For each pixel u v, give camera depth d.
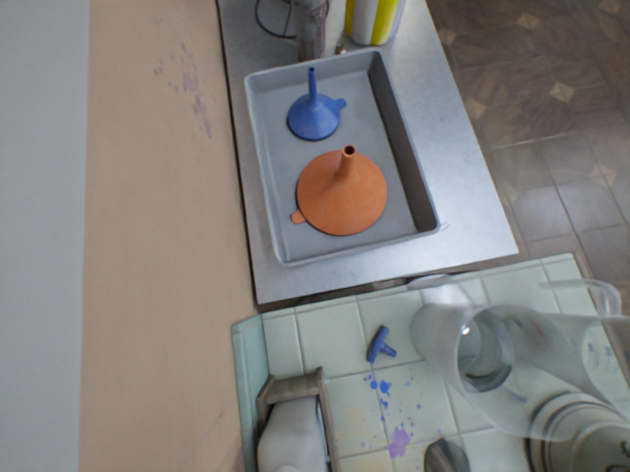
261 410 0.288
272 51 0.481
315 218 0.382
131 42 0.199
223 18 0.504
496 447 0.336
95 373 0.119
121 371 0.133
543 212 1.275
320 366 0.362
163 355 0.167
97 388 0.118
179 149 0.246
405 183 0.409
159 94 0.227
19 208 0.100
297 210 0.406
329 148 0.428
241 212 0.426
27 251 0.100
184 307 0.203
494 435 0.339
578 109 1.397
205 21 0.427
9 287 0.092
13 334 0.091
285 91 0.456
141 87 0.201
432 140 0.428
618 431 0.285
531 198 1.293
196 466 0.180
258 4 0.509
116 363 0.131
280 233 0.391
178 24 0.304
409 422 0.346
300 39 0.418
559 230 1.252
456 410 0.347
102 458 0.114
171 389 0.169
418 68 0.461
